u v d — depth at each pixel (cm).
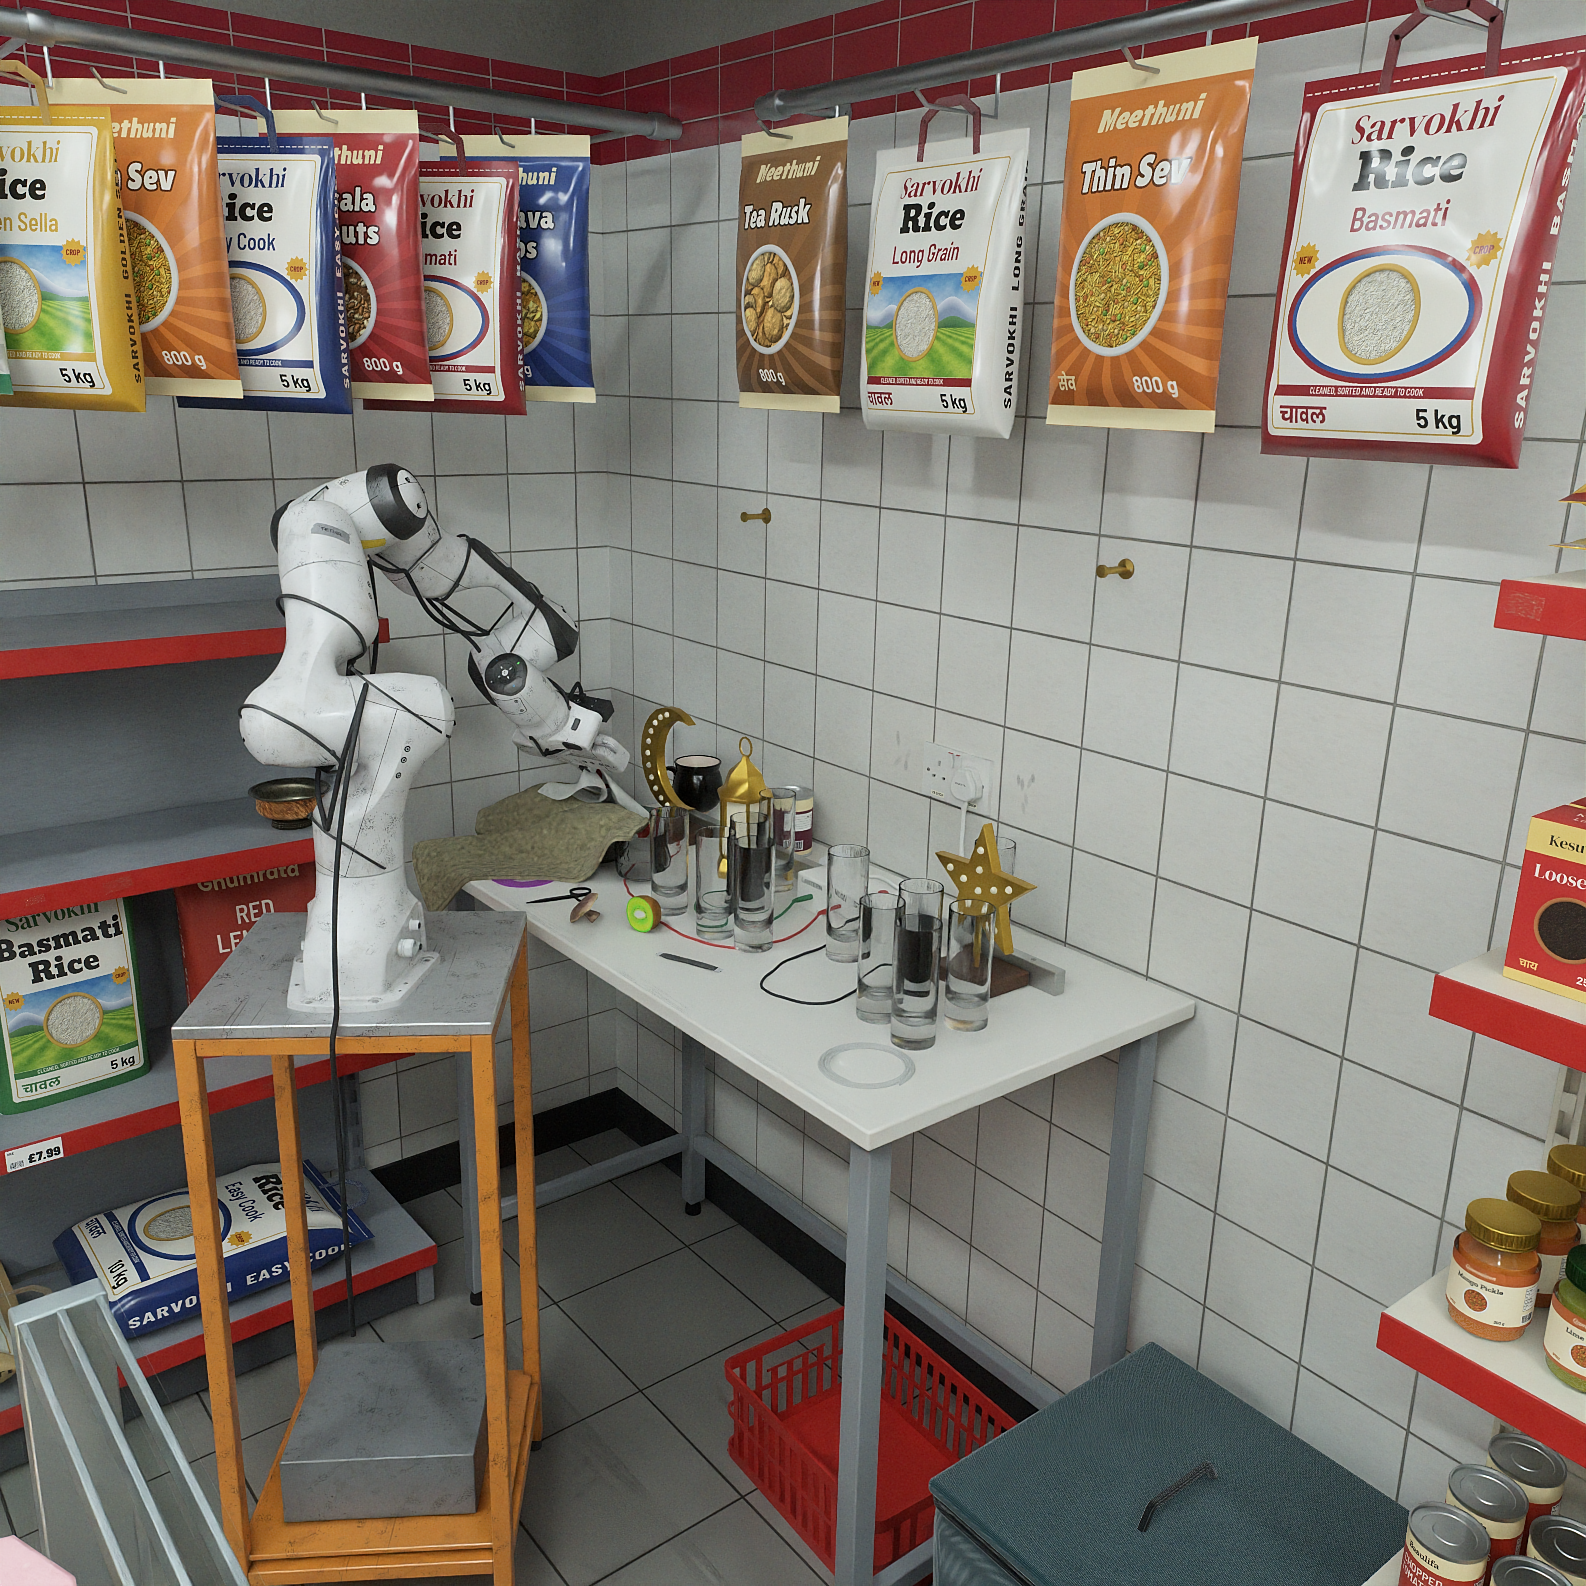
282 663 174.8
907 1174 248.6
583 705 234.0
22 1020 220.7
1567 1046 117.9
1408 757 163.0
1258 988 184.3
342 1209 173.7
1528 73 123.6
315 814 179.0
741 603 259.5
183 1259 239.1
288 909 244.4
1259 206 166.6
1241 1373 197.2
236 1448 187.0
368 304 199.5
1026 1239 227.2
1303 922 177.4
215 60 189.6
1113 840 199.3
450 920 203.1
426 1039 171.8
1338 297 135.7
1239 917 184.8
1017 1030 181.2
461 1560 194.8
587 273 216.4
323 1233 250.2
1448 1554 139.9
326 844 178.2
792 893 227.0
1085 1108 212.1
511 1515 194.3
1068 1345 223.6
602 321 279.8
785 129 199.2
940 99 175.9
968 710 217.7
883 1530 198.6
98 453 230.0
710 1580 208.6
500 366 209.1
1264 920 181.8
